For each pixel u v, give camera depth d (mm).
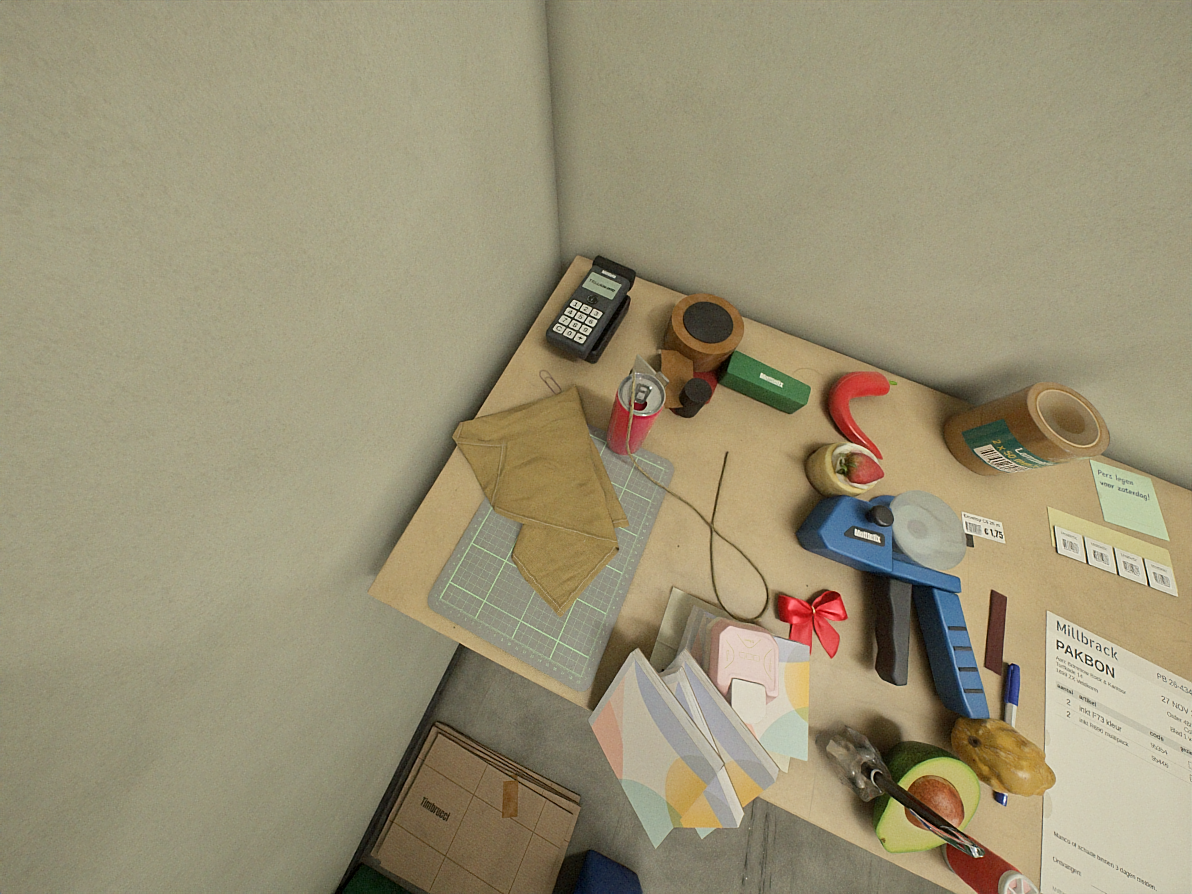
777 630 378
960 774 293
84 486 160
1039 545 428
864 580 402
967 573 410
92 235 134
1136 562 424
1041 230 313
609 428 399
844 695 358
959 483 453
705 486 434
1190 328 326
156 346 166
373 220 248
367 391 309
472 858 904
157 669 226
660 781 266
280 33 162
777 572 400
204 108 149
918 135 295
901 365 508
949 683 342
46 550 156
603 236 528
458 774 968
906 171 319
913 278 397
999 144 279
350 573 392
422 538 394
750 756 253
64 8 109
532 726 1049
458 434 439
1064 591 408
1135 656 384
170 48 134
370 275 264
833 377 505
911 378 520
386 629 538
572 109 390
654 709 282
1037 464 401
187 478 201
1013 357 427
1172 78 218
